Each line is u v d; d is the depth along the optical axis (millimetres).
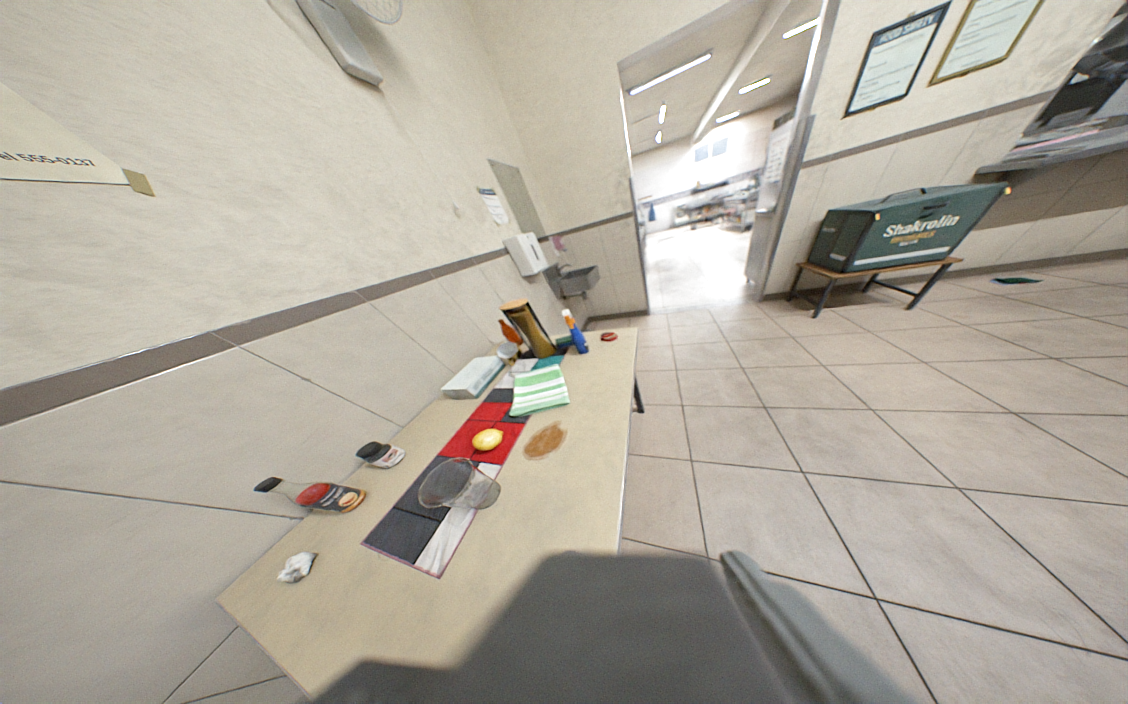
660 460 1067
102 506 341
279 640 333
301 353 543
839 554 681
